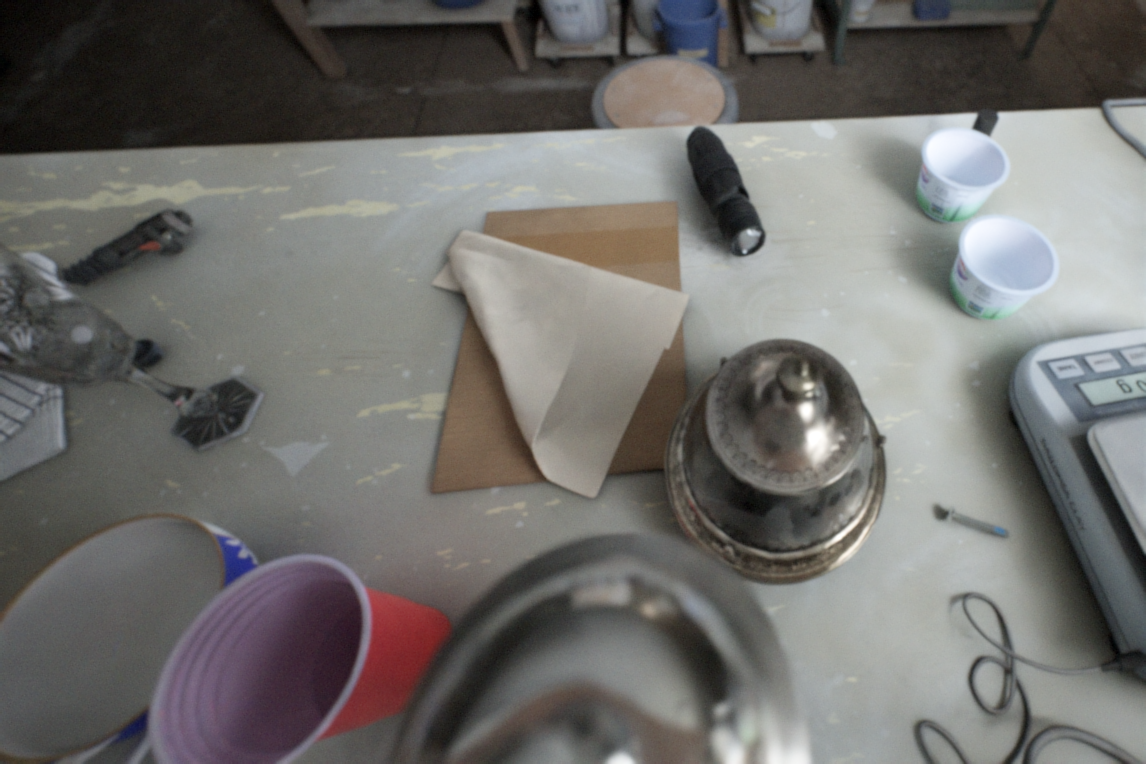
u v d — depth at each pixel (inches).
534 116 79.26
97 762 12.16
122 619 12.83
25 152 70.86
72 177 21.04
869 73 88.63
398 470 15.82
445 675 4.25
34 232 19.60
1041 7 102.03
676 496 14.39
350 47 85.70
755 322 19.06
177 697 9.25
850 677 13.68
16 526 14.57
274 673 10.97
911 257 20.94
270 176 21.55
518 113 79.44
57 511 14.81
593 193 21.90
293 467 15.72
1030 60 92.76
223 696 9.86
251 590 10.17
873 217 21.94
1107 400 15.75
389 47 86.17
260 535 14.74
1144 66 93.45
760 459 11.40
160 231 18.83
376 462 15.91
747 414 11.69
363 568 14.44
